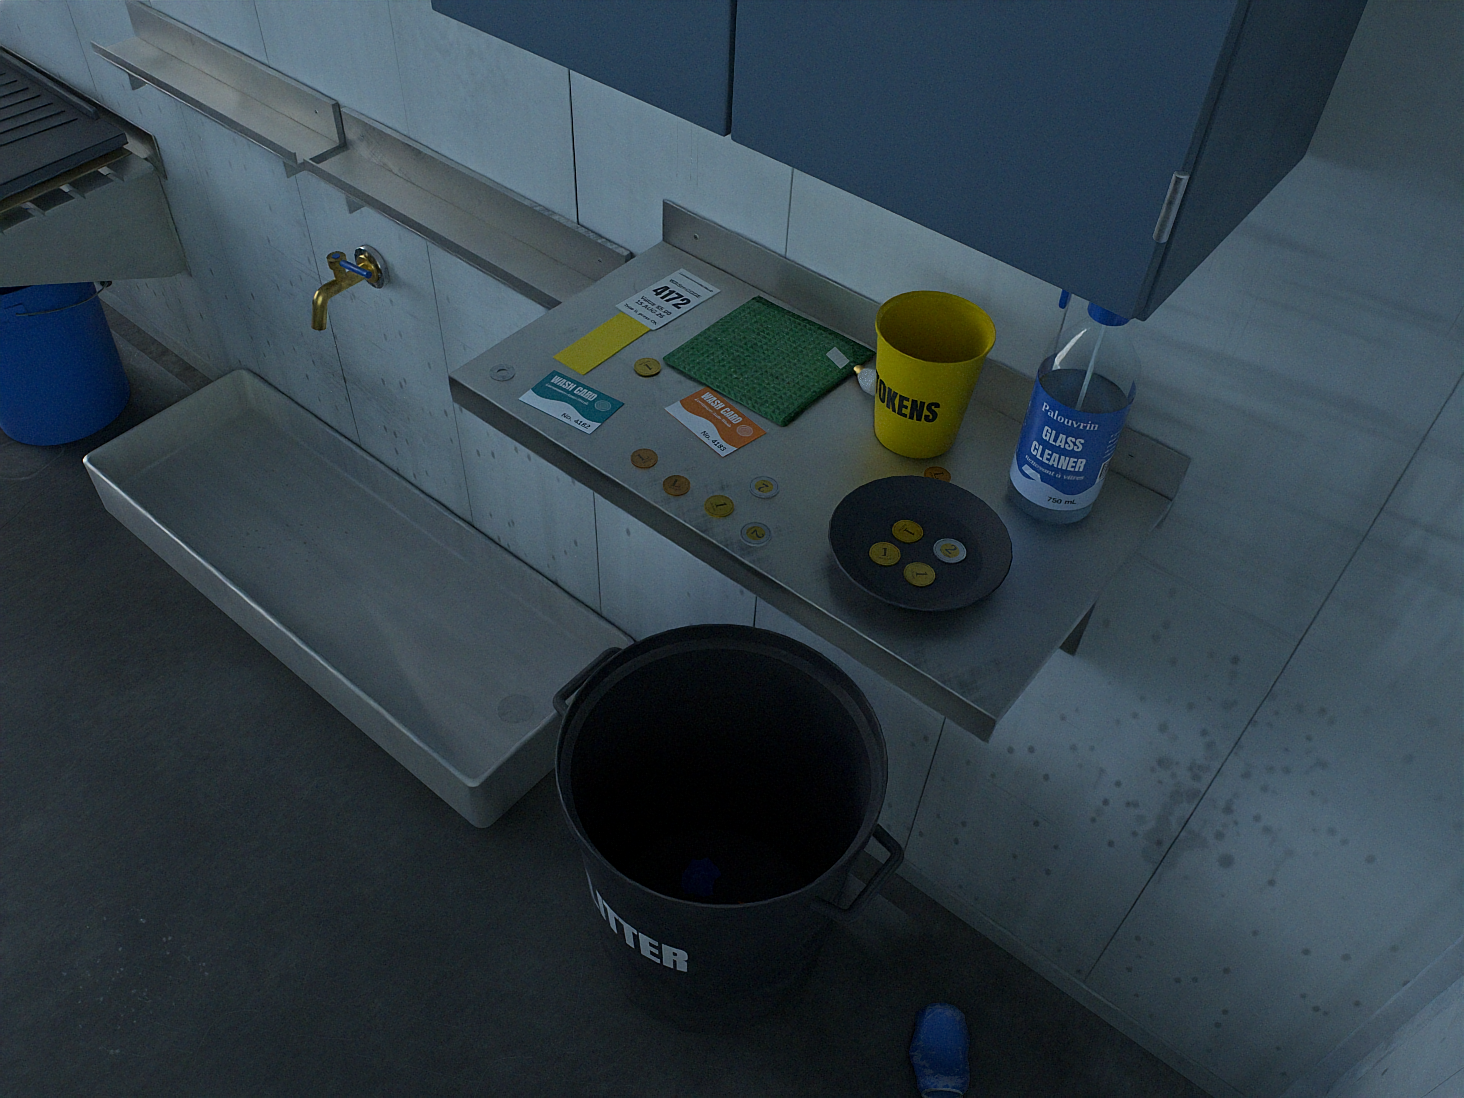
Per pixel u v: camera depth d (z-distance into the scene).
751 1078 1.594
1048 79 0.627
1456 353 0.852
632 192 1.334
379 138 1.572
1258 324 0.940
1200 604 1.140
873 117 0.713
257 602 1.949
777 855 1.815
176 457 2.301
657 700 1.586
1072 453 0.992
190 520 2.190
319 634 2.025
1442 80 0.758
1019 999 1.682
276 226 1.935
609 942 1.556
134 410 2.441
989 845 1.612
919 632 0.970
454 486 2.052
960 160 0.691
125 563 2.160
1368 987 1.287
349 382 2.090
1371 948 1.250
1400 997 1.256
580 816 1.492
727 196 1.241
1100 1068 1.619
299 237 1.905
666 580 1.768
